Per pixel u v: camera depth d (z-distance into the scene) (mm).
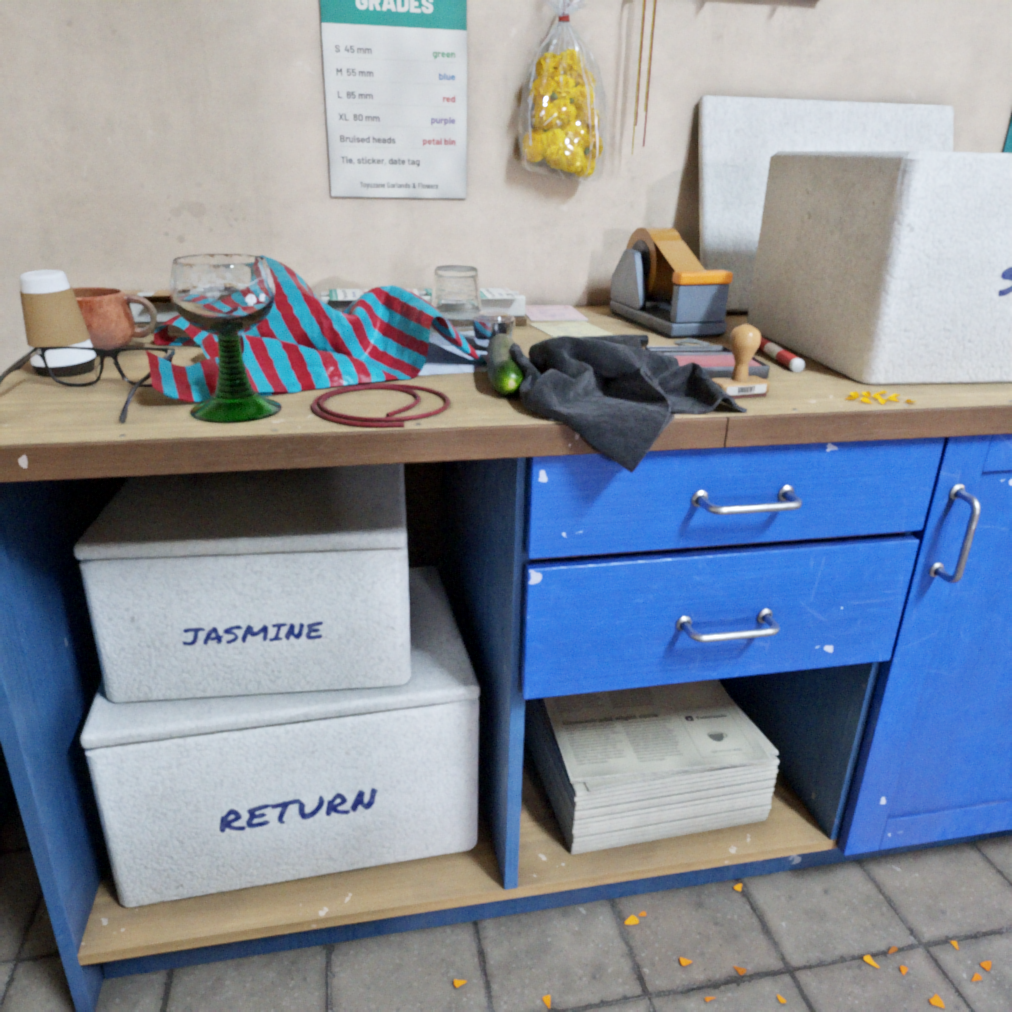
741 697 1390
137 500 992
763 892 1195
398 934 1117
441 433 762
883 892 1200
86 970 985
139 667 945
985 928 1148
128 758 932
